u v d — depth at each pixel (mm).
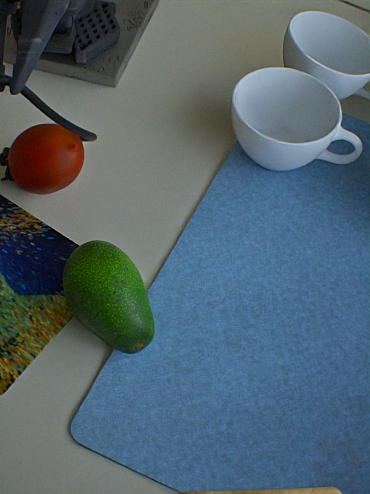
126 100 707
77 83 716
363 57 721
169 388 538
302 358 562
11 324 555
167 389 537
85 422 516
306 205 649
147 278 594
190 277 595
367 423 534
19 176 593
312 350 566
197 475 501
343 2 845
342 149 693
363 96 722
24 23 480
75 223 619
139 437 513
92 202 633
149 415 524
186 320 572
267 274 603
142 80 726
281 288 597
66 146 578
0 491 482
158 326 567
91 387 535
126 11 764
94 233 615
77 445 508
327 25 728
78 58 703
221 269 602
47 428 513
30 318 560
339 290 601
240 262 608
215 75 740
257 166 670
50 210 624
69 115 690
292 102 679
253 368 553
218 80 736
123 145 674
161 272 595
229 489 497
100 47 712
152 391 535
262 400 539
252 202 645
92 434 511
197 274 597
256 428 525
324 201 654
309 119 675
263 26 795
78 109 695
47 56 712
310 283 602
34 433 510
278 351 563
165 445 512
